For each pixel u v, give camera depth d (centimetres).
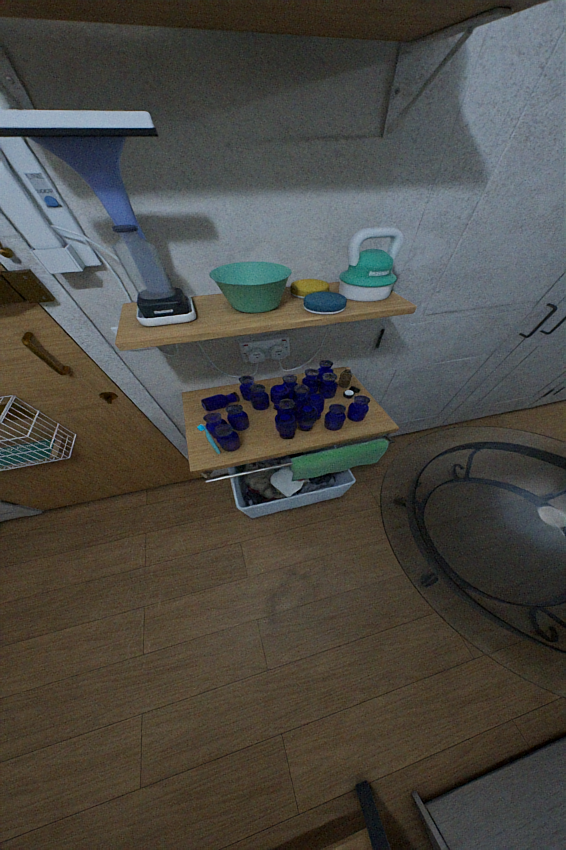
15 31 32.4
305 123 45.1
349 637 110.5
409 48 39.8
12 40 32.9
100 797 83.8
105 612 116.9
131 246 45.8
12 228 46.5
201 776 86.4
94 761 88.7
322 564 129.7
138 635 111.3
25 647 108.9
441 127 50.0
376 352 102.4
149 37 34.9
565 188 66.1
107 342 69.7
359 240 51.9
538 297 99.0
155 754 89.6
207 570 128.2
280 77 40.4
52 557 132.6
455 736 92.0
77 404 87.1
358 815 81.3
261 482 140.8
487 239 72.8
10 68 34.2
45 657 106.7
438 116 48.5
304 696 98.8
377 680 101.7
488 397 167.9
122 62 36.0
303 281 63.7
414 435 186.5
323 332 86.5
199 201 50.5
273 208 54.3
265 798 83.5
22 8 28.5
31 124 29.2
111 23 32.2
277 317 55.5
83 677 102.7
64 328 63.6
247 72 39.2
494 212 66.9
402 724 93.9
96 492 145.7
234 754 89.5
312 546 135.5
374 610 116.9
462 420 192.3
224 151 45.6
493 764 87.8
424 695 98.8
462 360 122.9
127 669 104.2
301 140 46.8
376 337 94.7
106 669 104.2
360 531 140.6
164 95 39.1
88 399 86.4
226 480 162.3
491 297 92.4
